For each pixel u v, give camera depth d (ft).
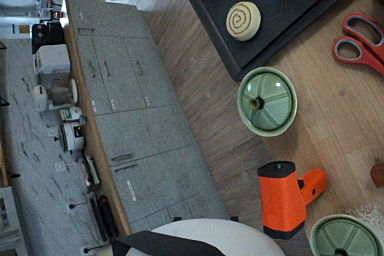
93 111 5.082
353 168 1.027
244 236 0.259
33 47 5.658
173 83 7.162
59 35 6.007
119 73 5.976
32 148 5.482
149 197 4.937
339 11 0.953
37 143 5.615
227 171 5.919
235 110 5.382
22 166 5.145
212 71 5.754
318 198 1.197
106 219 4.625
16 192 4.558
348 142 1.033
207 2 1.587
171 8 6.636
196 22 5.898
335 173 1.105
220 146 5.976
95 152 4.926
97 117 5.077
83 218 5.490
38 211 4.929
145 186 5.004
